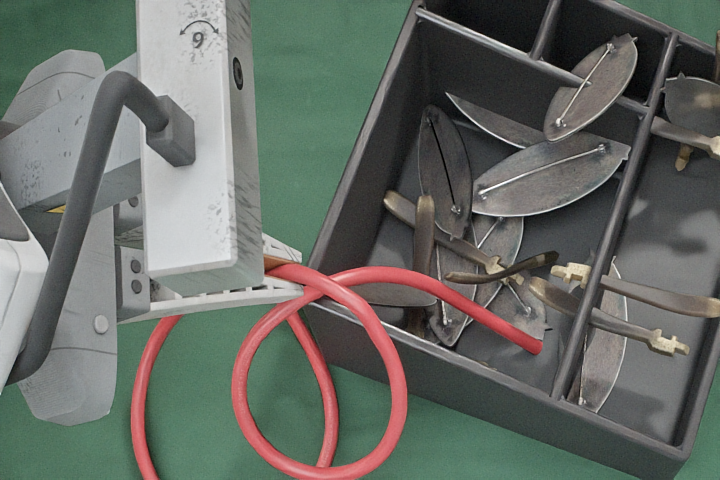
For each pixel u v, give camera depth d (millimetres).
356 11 664
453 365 533
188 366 613
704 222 620
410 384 589
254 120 346
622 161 616
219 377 611
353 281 531
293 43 660
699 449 595
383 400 606
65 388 416
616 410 596
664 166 629
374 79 652
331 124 646
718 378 604
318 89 652
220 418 606
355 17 663
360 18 662
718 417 598
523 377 601
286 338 616
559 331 607
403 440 600
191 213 322
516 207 598
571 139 603
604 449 566
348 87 651
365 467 542
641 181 627
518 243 610
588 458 591
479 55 576
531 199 599
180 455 601
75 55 432
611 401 597
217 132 323
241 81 336
